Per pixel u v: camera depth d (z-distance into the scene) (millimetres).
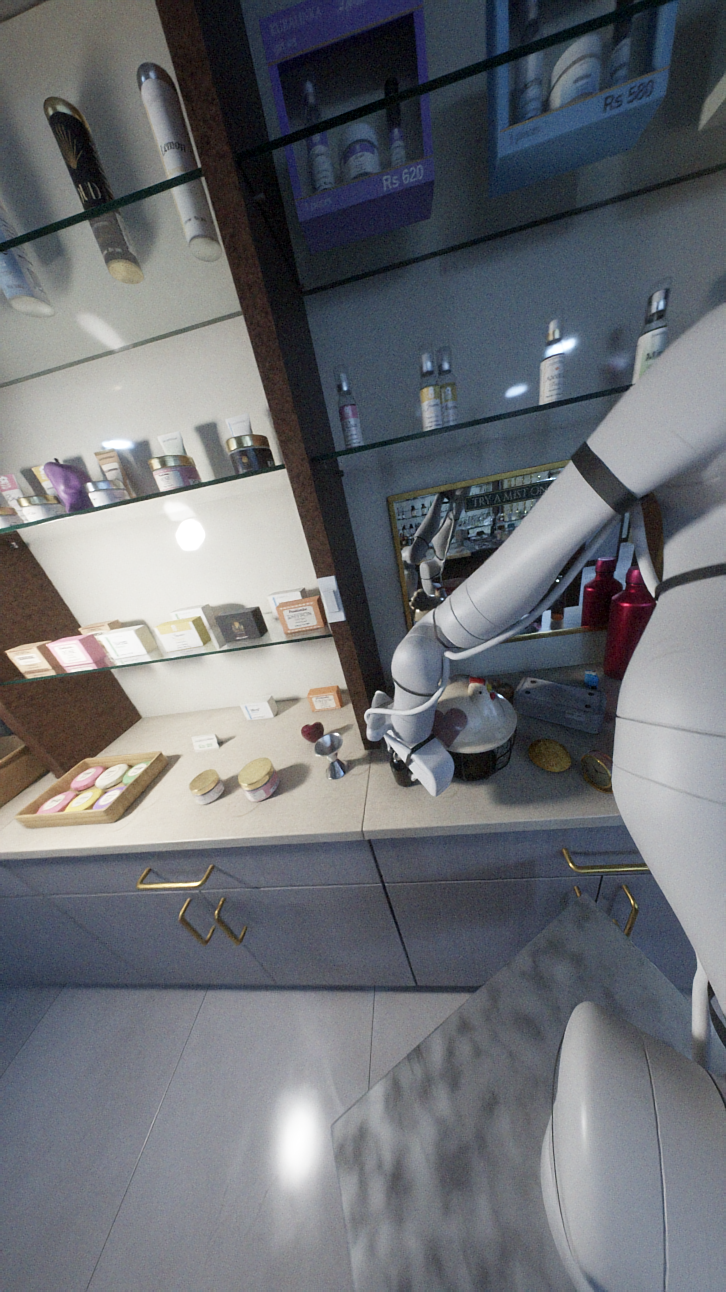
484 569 290
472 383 596
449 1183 292
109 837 616
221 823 598
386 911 684
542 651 848
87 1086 866
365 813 561
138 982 979
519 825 503
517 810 514
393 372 596
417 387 604
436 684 375
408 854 581
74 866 670
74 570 816
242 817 601
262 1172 703
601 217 494
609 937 423
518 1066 343
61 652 694
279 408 423
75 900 744
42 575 816
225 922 754
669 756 151
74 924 807
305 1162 704
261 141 433
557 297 537
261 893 678
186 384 622
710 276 516
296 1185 682
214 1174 711
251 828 575
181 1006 981
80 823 652
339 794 609
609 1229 128
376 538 737
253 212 364
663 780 151
